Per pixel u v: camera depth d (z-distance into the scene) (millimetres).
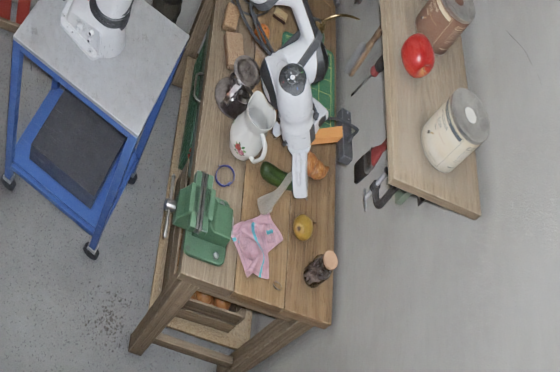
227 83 1950
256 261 1666
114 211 2629
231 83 1947
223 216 1671
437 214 1323
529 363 915
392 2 1328
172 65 1899
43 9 1870
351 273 1679
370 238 1618
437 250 1289
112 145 2389
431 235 1328
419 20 1298
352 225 1745
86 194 2305
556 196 946
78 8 1807
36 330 2338
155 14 1968
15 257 2439
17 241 2469
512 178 1083
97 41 1807
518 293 990
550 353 871
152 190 2715
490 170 1160
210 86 1938
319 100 2022
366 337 1507
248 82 1810
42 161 2340
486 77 1240
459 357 1116
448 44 1264
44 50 1809
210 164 1817
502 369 981
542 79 1046
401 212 1487
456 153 1100
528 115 1070
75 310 2409
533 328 928
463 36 1365
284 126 1459
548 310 902
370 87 1832
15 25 2844
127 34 1907
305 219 1746
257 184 1828
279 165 1877
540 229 970
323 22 1996
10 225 2490
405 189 1134
